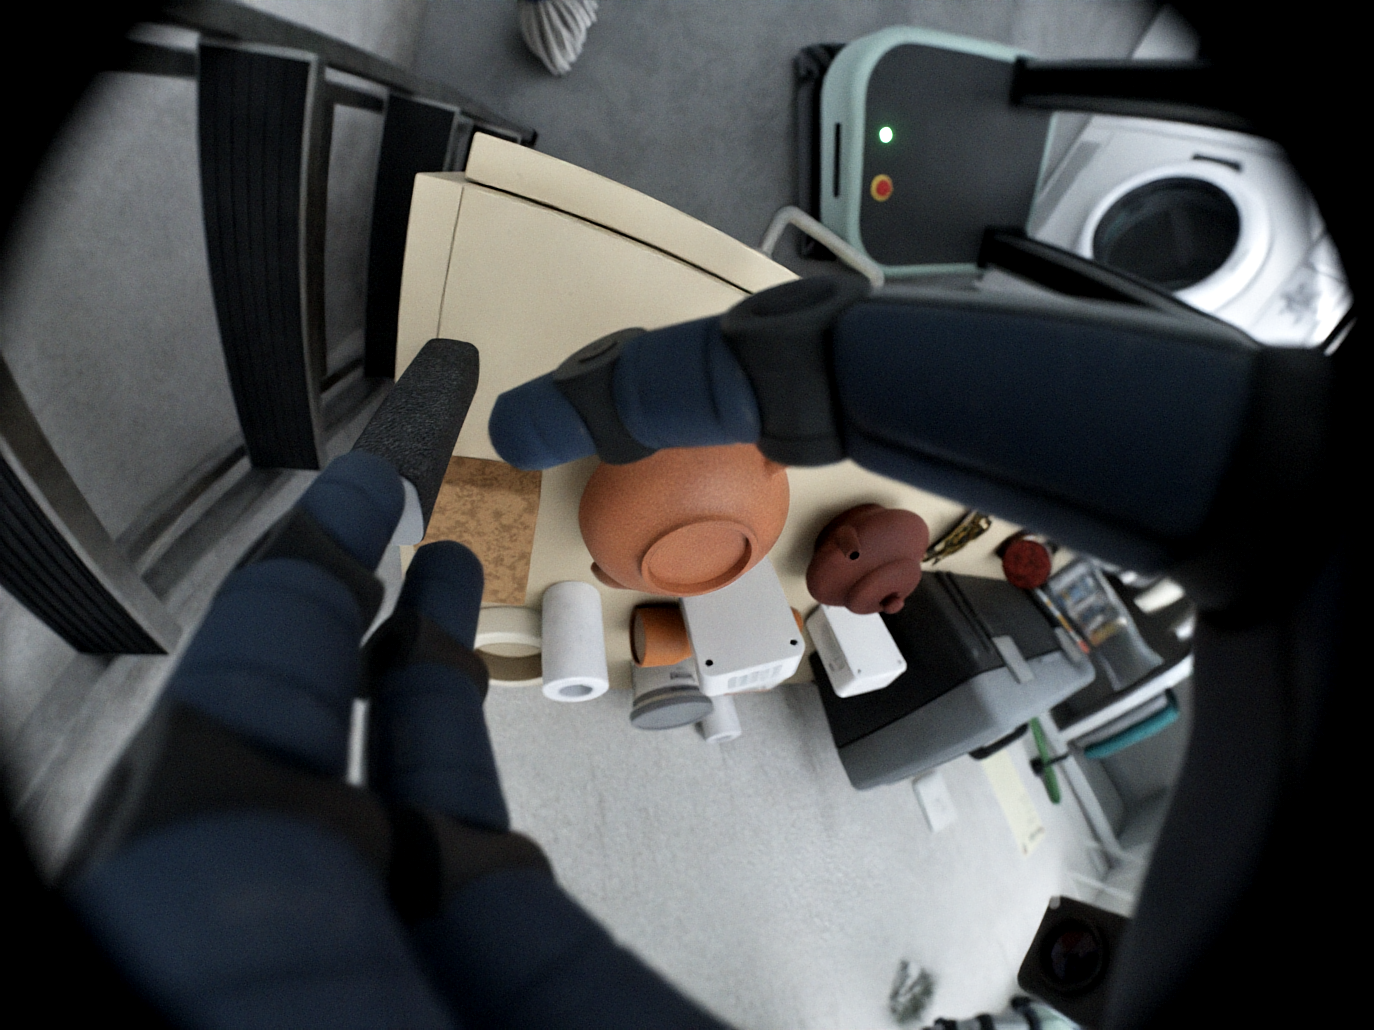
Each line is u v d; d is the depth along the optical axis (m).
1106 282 0.448
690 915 0.301
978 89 0.445
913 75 0.439
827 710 0.434
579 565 0.271
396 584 0.416
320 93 0.158
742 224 0.836
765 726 0.498
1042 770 0.657
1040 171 0.549
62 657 0.161
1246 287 0.362
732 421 0.052
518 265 0.134
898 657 0.341
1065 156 0.690
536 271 0.137
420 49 0.460
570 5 0.381
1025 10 0.437
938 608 0.336
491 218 0.119
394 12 0.346
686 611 0.257
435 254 0.123
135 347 0.211
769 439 0.053
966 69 0.421
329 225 0.478
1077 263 0.490
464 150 0.470
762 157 0.725
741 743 0.466
